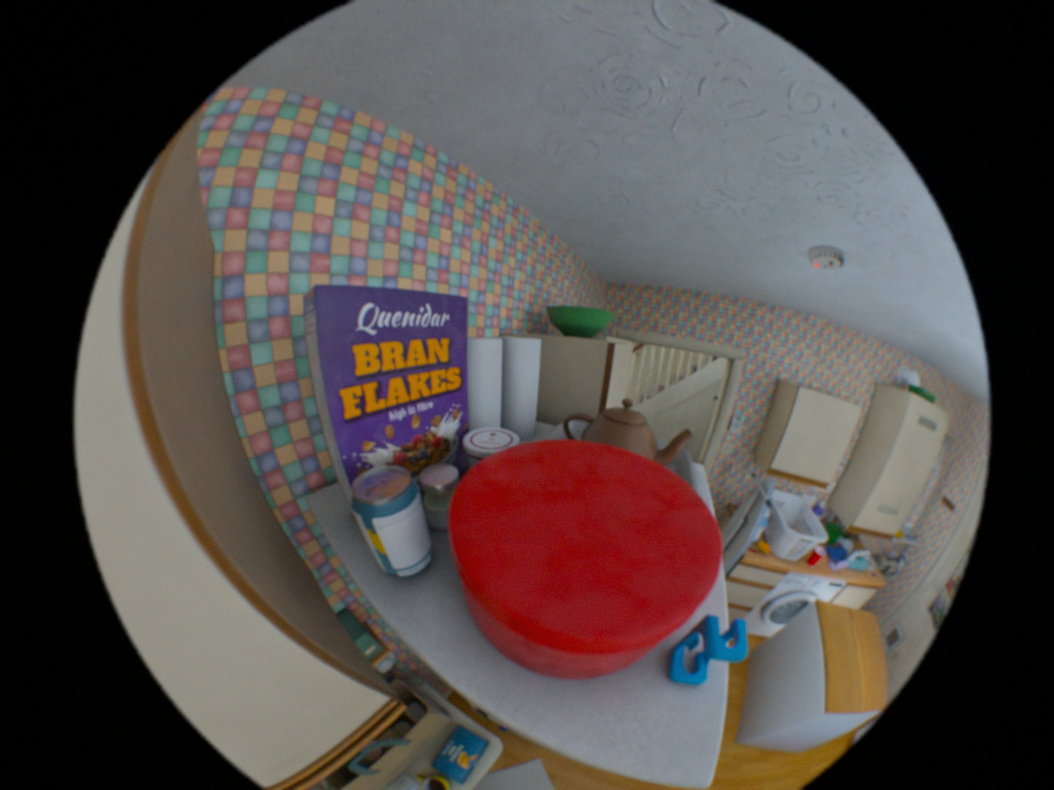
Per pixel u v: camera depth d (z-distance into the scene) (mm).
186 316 60
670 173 333
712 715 74
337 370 176
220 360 160
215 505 68
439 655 136
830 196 149
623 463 253
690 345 1376
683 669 114
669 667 122
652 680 116
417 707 411
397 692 413
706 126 171
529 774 450
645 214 547
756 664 771
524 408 515
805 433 885
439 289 465
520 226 625
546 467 239
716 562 122
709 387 2280
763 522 1034
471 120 238
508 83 159
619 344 576
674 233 621
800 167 141
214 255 108
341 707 90
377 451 232
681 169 307
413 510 185
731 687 735
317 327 150
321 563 330
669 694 102
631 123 220
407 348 239
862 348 693
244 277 158
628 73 117
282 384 250
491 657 141
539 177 437
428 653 136
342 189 219
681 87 114
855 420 675
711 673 108
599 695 111
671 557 132
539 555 138
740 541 1070
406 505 177
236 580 55
